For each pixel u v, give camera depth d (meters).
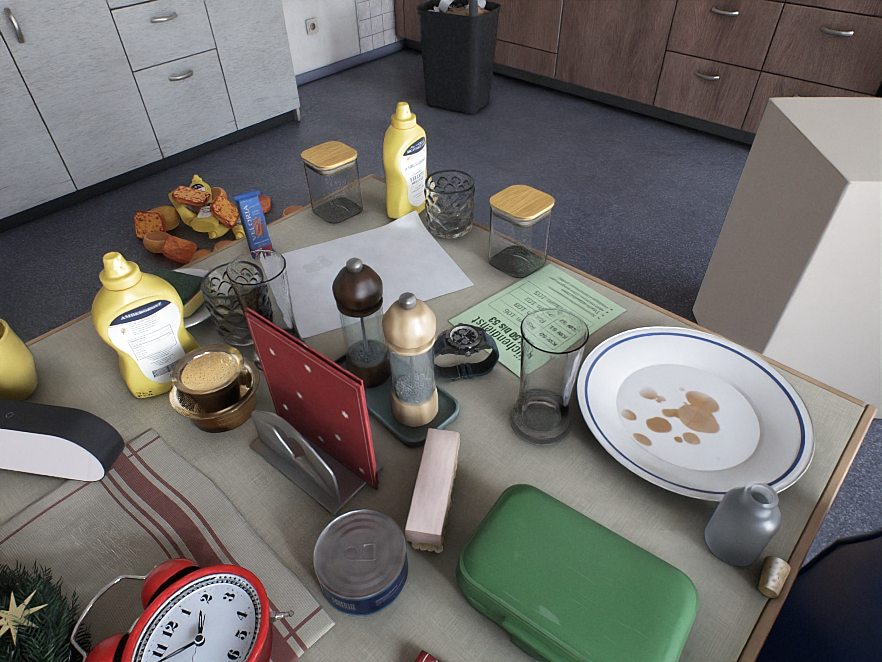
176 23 2.473
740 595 0.535
